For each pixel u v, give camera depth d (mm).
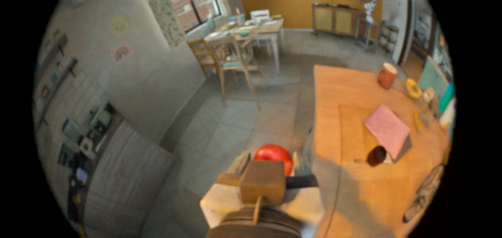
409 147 148
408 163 124
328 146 292
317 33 2947
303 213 58
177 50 1727
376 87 354
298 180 96
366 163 213
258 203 64
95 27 534
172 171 1269
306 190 80
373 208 122
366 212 127
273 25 1626
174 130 1726
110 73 885
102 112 632
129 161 752
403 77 1150
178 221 831
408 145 154
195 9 1852
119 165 653
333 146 287
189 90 2100
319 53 2200
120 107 1058
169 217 861
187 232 742
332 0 2064
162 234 693
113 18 704
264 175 82
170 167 1254
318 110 378
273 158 178
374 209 118
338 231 130
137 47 1138
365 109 314
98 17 513
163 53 1517
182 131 1676
